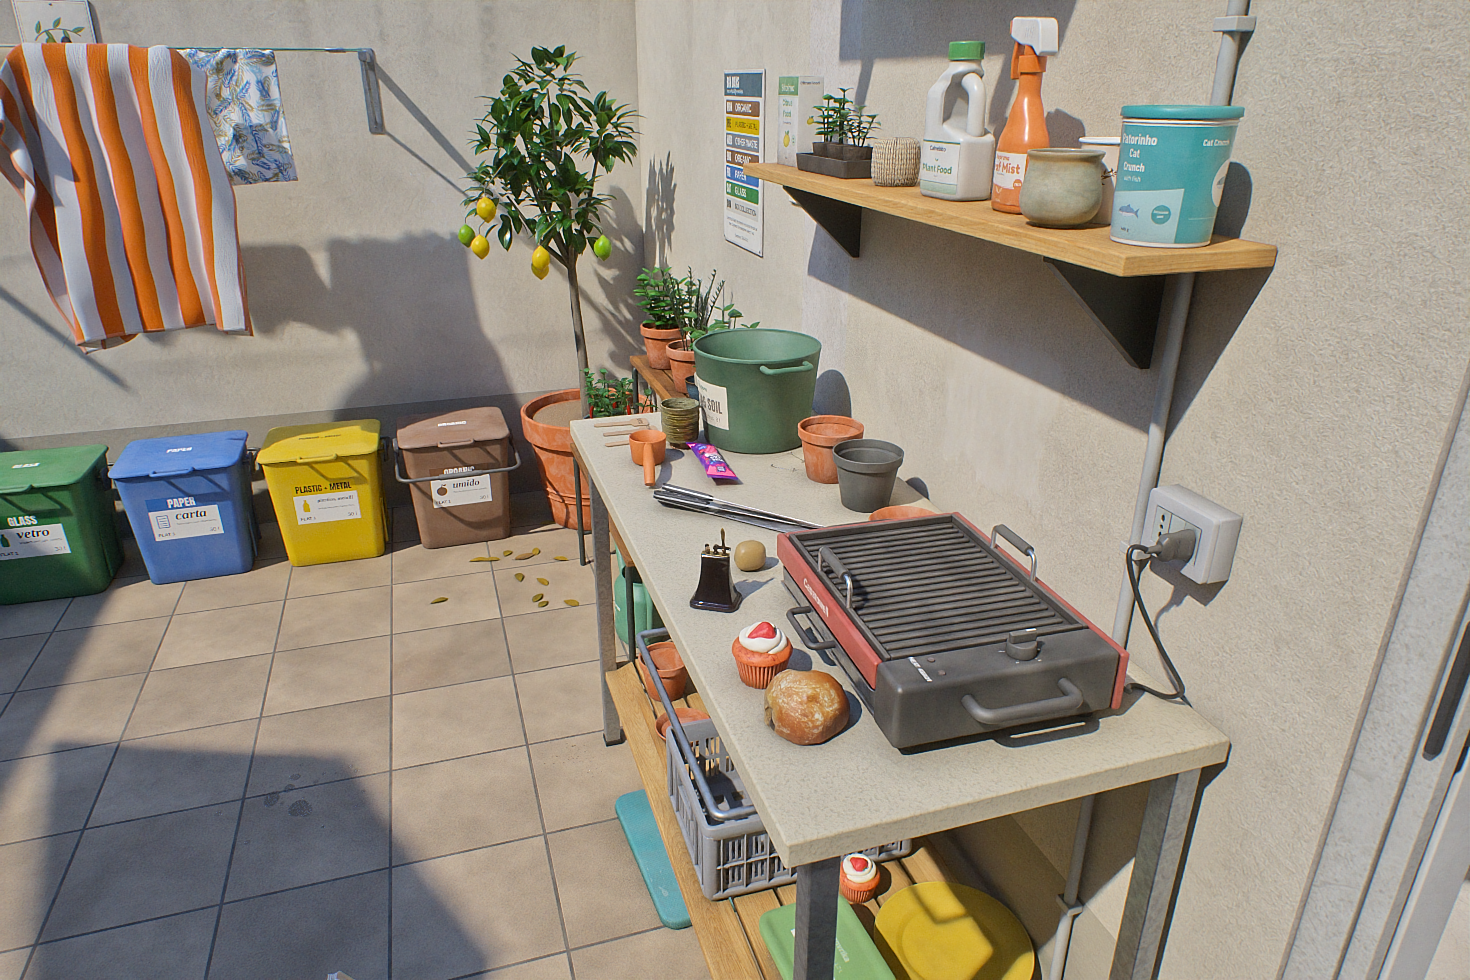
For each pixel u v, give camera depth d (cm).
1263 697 106.8
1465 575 84.5
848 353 201.6
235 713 256.4
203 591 317.5
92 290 276.4
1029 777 104.1
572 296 339.2
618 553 305.7
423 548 346.7
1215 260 95.8
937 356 166.4
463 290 357.6
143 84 265.6
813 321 217.7
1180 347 110.9
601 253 299.1
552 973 181.8
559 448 339.9
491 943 188.2
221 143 292.9
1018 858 160.8
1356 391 91.6
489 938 189.3
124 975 181.4
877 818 98.3
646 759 205.0
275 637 291.3
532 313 368.5
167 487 308.7
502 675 272.8
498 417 352.0
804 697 108.3
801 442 197.7
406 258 347.3
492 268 357.8
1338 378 93.2
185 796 226.7
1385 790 94.5
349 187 333.0
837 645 119.2
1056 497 138.7
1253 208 100.3
